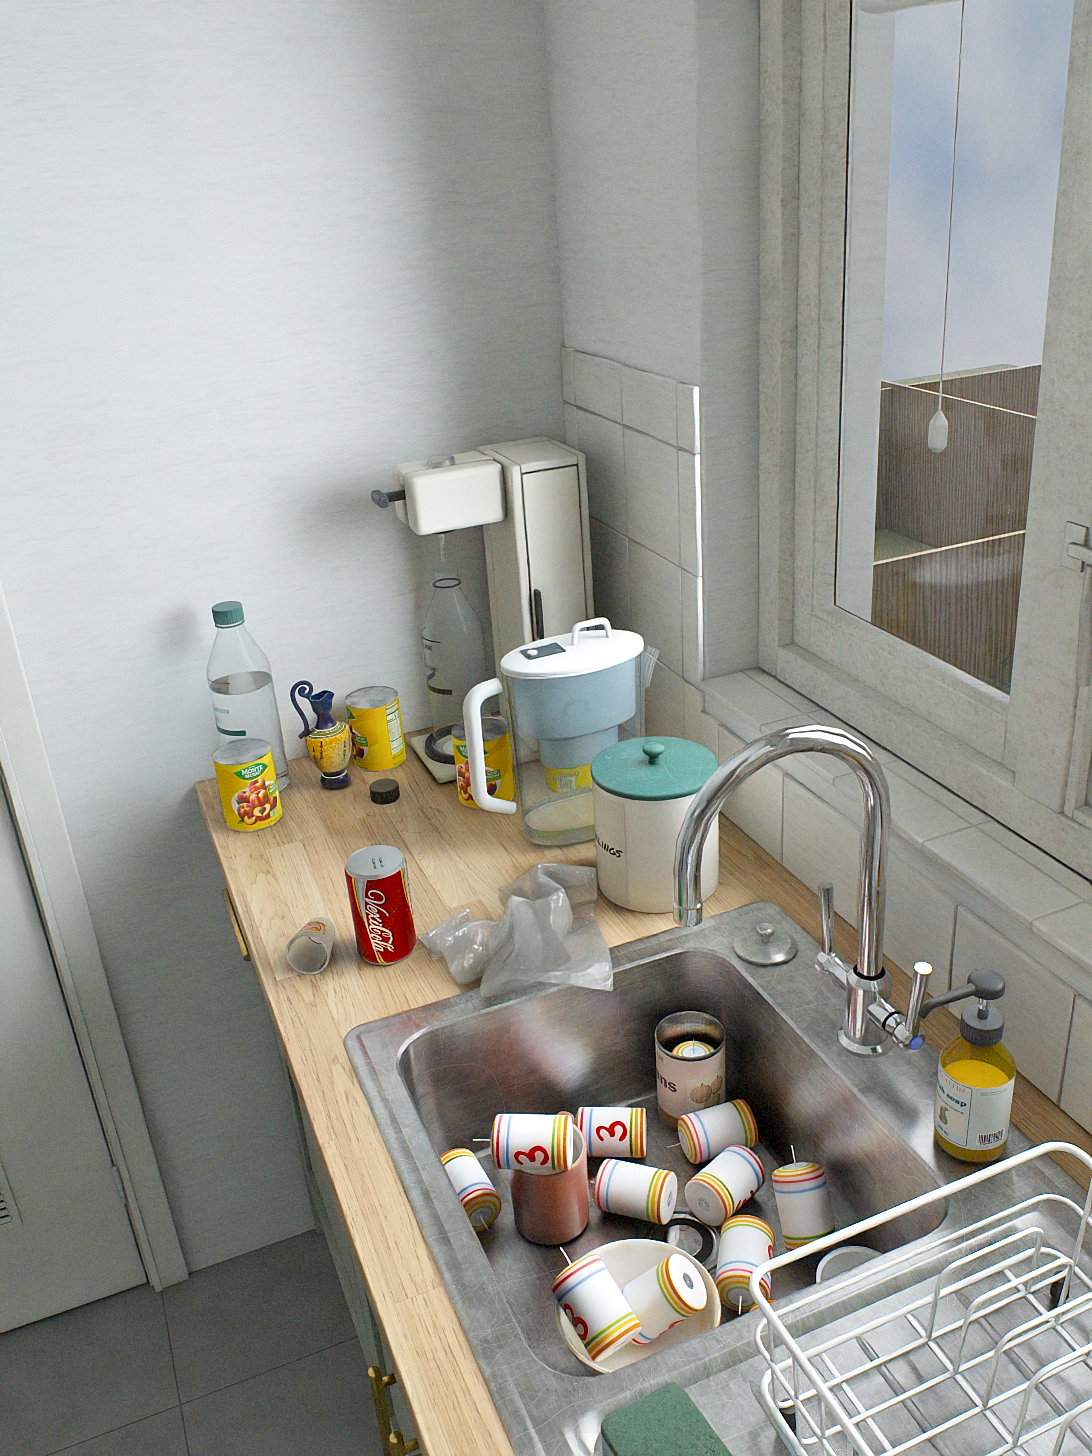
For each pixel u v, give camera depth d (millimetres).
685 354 1452
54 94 1418
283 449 1672
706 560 1525
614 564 1761
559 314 1751
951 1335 915
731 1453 845
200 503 1655
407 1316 957
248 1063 2015
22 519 1576
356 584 1783
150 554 1654
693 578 1544
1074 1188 1021
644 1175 1225
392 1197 1067
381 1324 958
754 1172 1235
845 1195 1189
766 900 1435
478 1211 1223
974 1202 1018
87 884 1793
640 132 1432
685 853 1018
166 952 1883
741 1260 1129
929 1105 1121
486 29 1573
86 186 1466
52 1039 1863
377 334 1663
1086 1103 1071
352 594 1786
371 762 1784
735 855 1527
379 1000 1315
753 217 1381
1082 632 1026
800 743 1019
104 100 1440
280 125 1523
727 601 1559
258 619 1746
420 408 1724
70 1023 1866
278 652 1775
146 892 1833
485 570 1854
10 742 1659
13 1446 1851
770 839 1507
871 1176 1141
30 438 1544
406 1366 918
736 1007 1341
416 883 1516
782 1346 917
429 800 1703
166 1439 1848
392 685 1865
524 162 1654
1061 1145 910
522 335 1742
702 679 1594
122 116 1453
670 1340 1104
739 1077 1360
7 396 1516
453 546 1820
